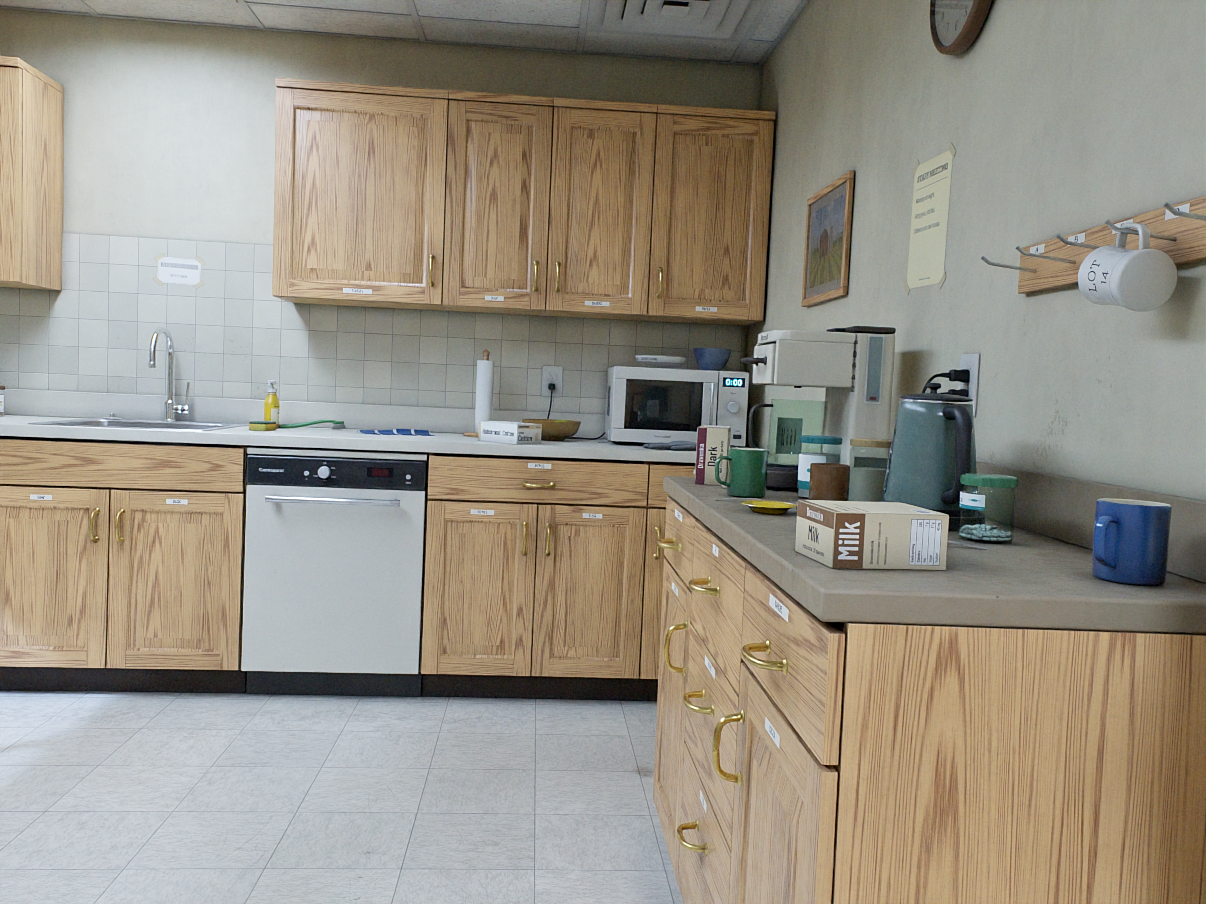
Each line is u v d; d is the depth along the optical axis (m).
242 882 2.269
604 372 4.131
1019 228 1.843
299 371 4.045
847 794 1.136
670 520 2.433
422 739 3.200
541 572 3.543
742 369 4.171
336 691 3.601
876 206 2.632
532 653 3.557
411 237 3.732
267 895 2.217
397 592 3.512
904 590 1.133
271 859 2.379
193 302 4.001
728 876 1.609
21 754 2.961
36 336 3.967
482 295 3.761
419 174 3.724
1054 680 1.146
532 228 3.760
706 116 3.788
